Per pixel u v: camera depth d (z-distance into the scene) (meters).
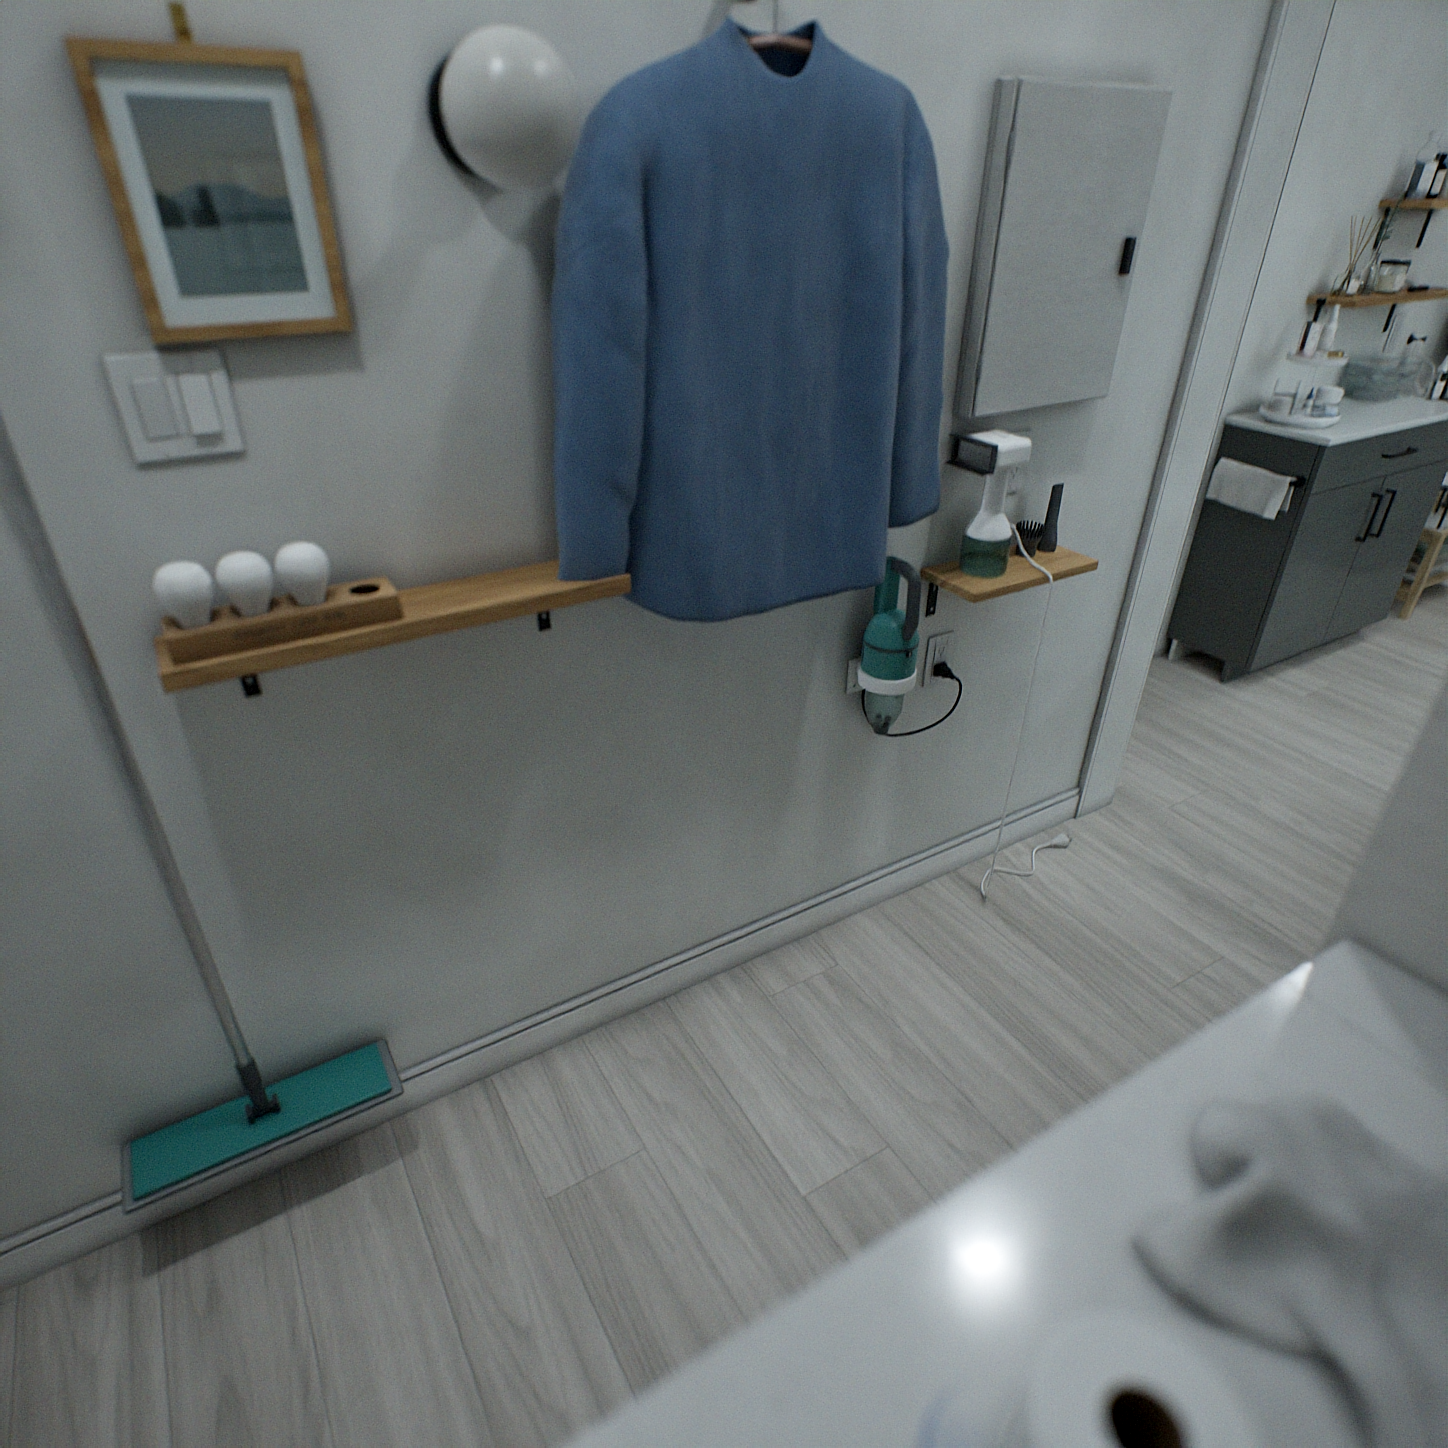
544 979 1.787
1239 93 1.687
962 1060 1.852
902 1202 1.596
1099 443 1.922
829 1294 0.601
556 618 1.444
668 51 1.163
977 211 1.508
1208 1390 0.468
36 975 1.275
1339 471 2.845
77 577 1.088
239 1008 1.465
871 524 1.485
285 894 1.416
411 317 1.147
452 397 1.215
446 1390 1.347
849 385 1.385
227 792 1.297
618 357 1.165
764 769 1.841
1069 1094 1.786
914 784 2.122
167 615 1.156
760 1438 0.533
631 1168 1.647
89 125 0.903
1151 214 1.709
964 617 1.949
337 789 1.382
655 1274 1.490
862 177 1.242
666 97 1.088
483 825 1.549
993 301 1.542
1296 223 2.721
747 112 1.134
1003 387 1.641
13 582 1.058
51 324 0.974
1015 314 1.579
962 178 1.466
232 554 1.101
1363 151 2.731
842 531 1.492
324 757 1.348
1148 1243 0.619
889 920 2.197
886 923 2.188
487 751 1.488
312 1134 1.644
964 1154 1.675
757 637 1.676
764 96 1.138
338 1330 1.416
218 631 1.097
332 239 1.049
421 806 1.470
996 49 1.396
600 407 1.192
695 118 1.106
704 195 1.147
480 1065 1.785
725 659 1.660
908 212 1.307
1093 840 2.466
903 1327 0.584
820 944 2.127
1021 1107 1.760
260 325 1.053
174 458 1.080
